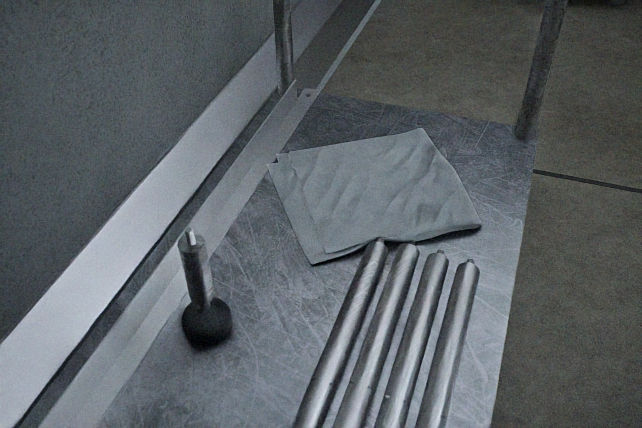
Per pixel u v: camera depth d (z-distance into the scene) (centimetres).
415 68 129.7
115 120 71.7
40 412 58.5
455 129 91.6
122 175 75.3
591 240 92.1
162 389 60.2
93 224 71.9
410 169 83.7
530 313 82.2
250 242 74.8
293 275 70.8
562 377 75.1
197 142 87.5
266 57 104.8
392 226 75.8
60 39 60.5
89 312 67.5
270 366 61.9
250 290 69.2
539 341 78.9
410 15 148.2
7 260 60.1
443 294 68.5
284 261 72.4
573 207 97.5
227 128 92.1
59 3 59.4
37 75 58.7
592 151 108.1
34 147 60.3
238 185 82.2
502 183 82.4
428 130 91.5
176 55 81.1
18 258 61.5
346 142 89.0
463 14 148.2
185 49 82.9
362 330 65.0
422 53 134.4
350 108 96.0
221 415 58.1
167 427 57.2
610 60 131.3
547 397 73.1
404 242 74.5
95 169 70.1
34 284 64.5
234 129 92.7
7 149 57.1
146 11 72.9
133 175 77.6
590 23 144.1
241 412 58.3
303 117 94.4
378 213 77.7
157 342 64.2
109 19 66.9
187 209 79.3
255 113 97.0
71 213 67.7
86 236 71.1
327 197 80.0
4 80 55.1
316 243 74.2
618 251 90.4
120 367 61.7
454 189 78.4
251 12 99.7
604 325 80.7
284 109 92.4
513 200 79.8
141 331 64.9
